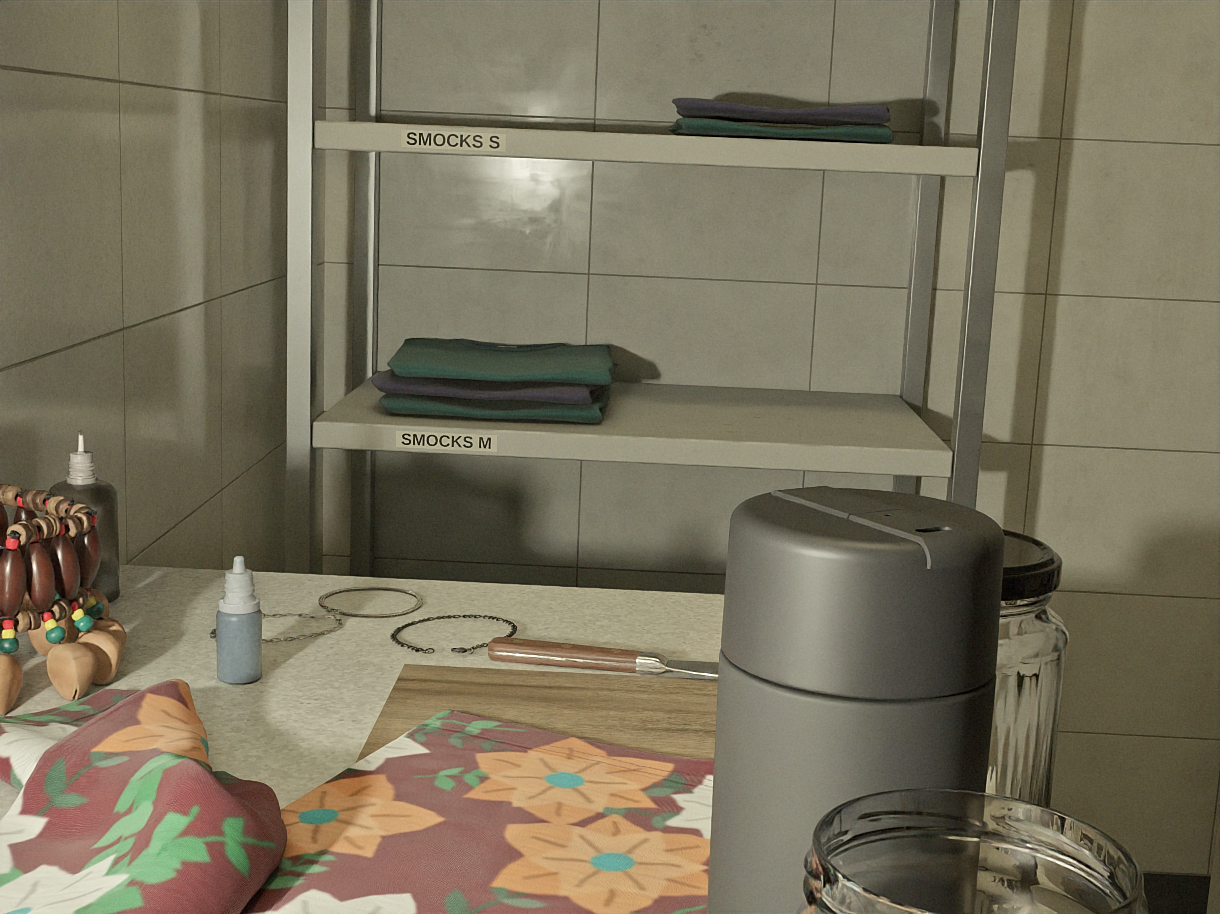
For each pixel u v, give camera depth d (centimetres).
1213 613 217.2
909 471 172.7
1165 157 206.0
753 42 205.0
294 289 171.2
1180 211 207.2
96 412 127.1
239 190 167.3
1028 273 209.4
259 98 173.8
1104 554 216.2
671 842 61.1
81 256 122.2
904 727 43.1
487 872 57.9
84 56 120.8
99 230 125.9
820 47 204.8
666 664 82.0
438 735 71.0
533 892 56.5
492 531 218.4
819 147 166.5
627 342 212.9
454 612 91.6
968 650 43.6
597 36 205.5
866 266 209.9
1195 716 220.1
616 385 209.6
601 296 211.8
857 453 172.6
